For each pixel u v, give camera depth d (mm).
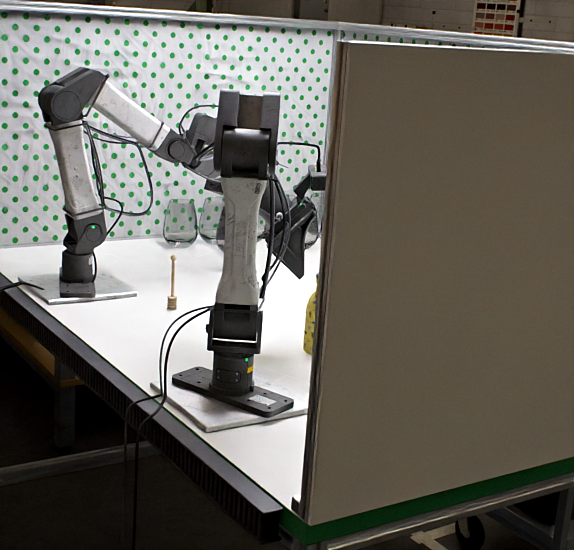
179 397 1524
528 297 1302
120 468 2995
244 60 2571
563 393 1392
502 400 1326
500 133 1200
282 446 1406
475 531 2637
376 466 1229
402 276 1173
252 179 1446
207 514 2764
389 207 1135
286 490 1279
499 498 1409
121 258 2340
